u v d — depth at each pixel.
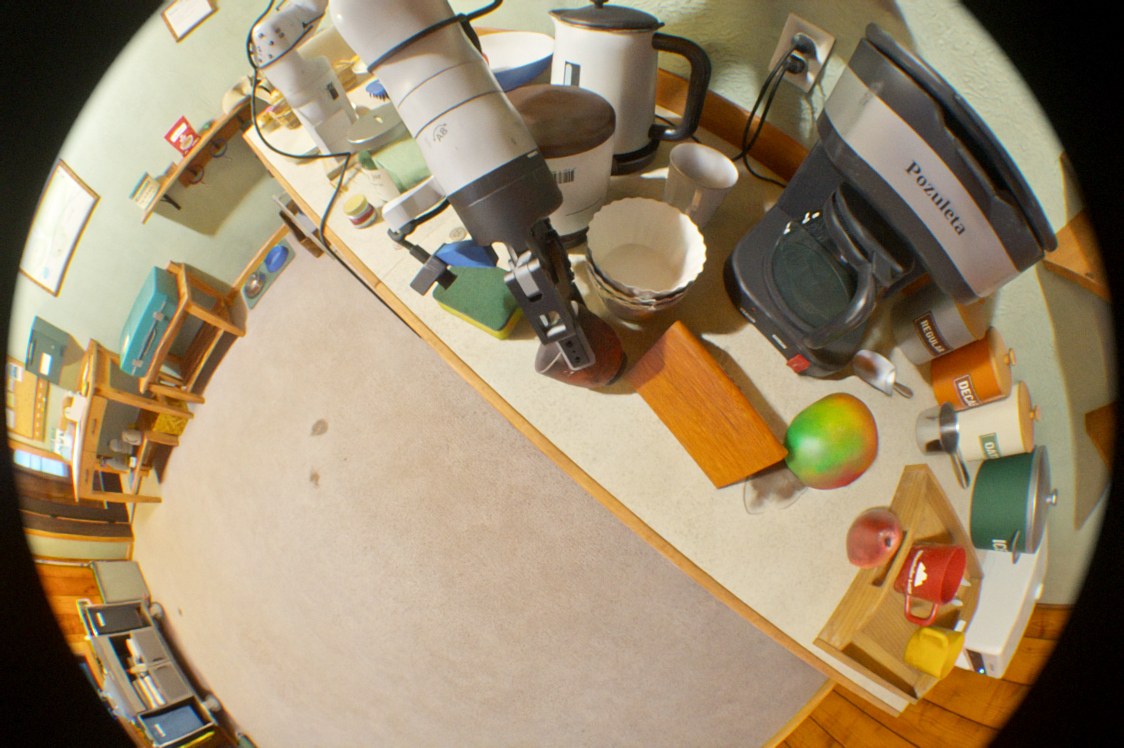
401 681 0.988
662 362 0.295
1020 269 0.055
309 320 1.379
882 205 0.134
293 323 1.381
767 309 0.315
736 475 0.284
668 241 0.318
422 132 0.161
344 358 1.324
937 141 0.066
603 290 0.299
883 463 0.310
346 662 0.998
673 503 0.314
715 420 0.279
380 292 0.378
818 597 0.277
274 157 0.495
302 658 0.983
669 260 0.331
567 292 0.234
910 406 0.325
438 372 1.295
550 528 1.152
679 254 0.314
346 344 1.339
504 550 1.135
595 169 0.264
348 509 1.172
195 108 0.479
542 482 1.191
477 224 0.204
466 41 0.129
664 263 0.335
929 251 0.120
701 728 0.899
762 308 0.317
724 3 0.216
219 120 0.626
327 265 1.453
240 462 1.218
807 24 0.166
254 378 1.321
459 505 1.176
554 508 1.168
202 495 1.171
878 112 0.089
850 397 0.266
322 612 1.057
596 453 0.328
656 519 0.311
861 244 0.188
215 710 0.652
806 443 0.264
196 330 1.297
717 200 0.323
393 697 0.962
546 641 1.047
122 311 0.680
